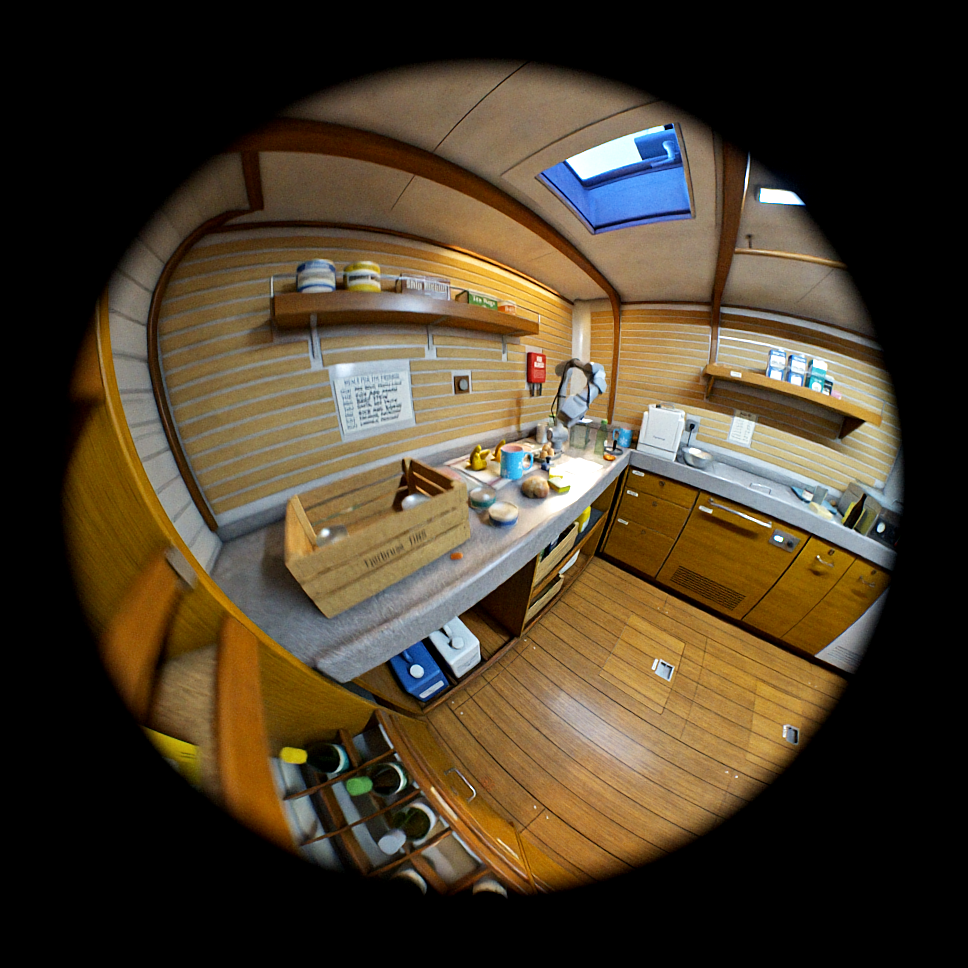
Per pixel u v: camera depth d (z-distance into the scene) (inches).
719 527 31.41
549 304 47.62
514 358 45.98
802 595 14.43
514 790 13.97
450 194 15.27
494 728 24.28
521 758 18.95
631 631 38.09
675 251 18.76
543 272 39.07
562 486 30.21
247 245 9.54
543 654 37.29
